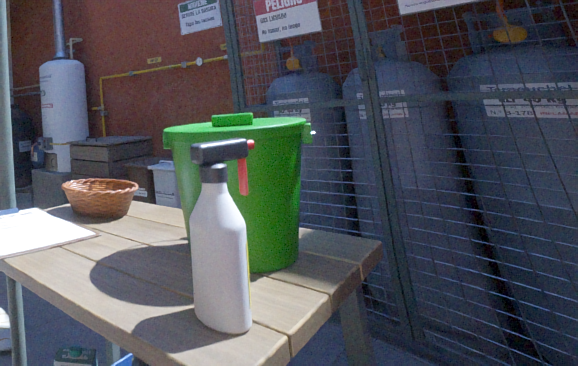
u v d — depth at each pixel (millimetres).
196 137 566
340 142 1683
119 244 712
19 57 4997
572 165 1082
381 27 1827
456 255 1285
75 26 4053
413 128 1379
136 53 3324
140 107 3254
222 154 440
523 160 1147
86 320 470
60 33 3758
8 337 1483
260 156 526
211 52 2712
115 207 890
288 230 527
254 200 524
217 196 424
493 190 1219
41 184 3497
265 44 2375
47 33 4483
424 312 1308
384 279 1414
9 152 1166
